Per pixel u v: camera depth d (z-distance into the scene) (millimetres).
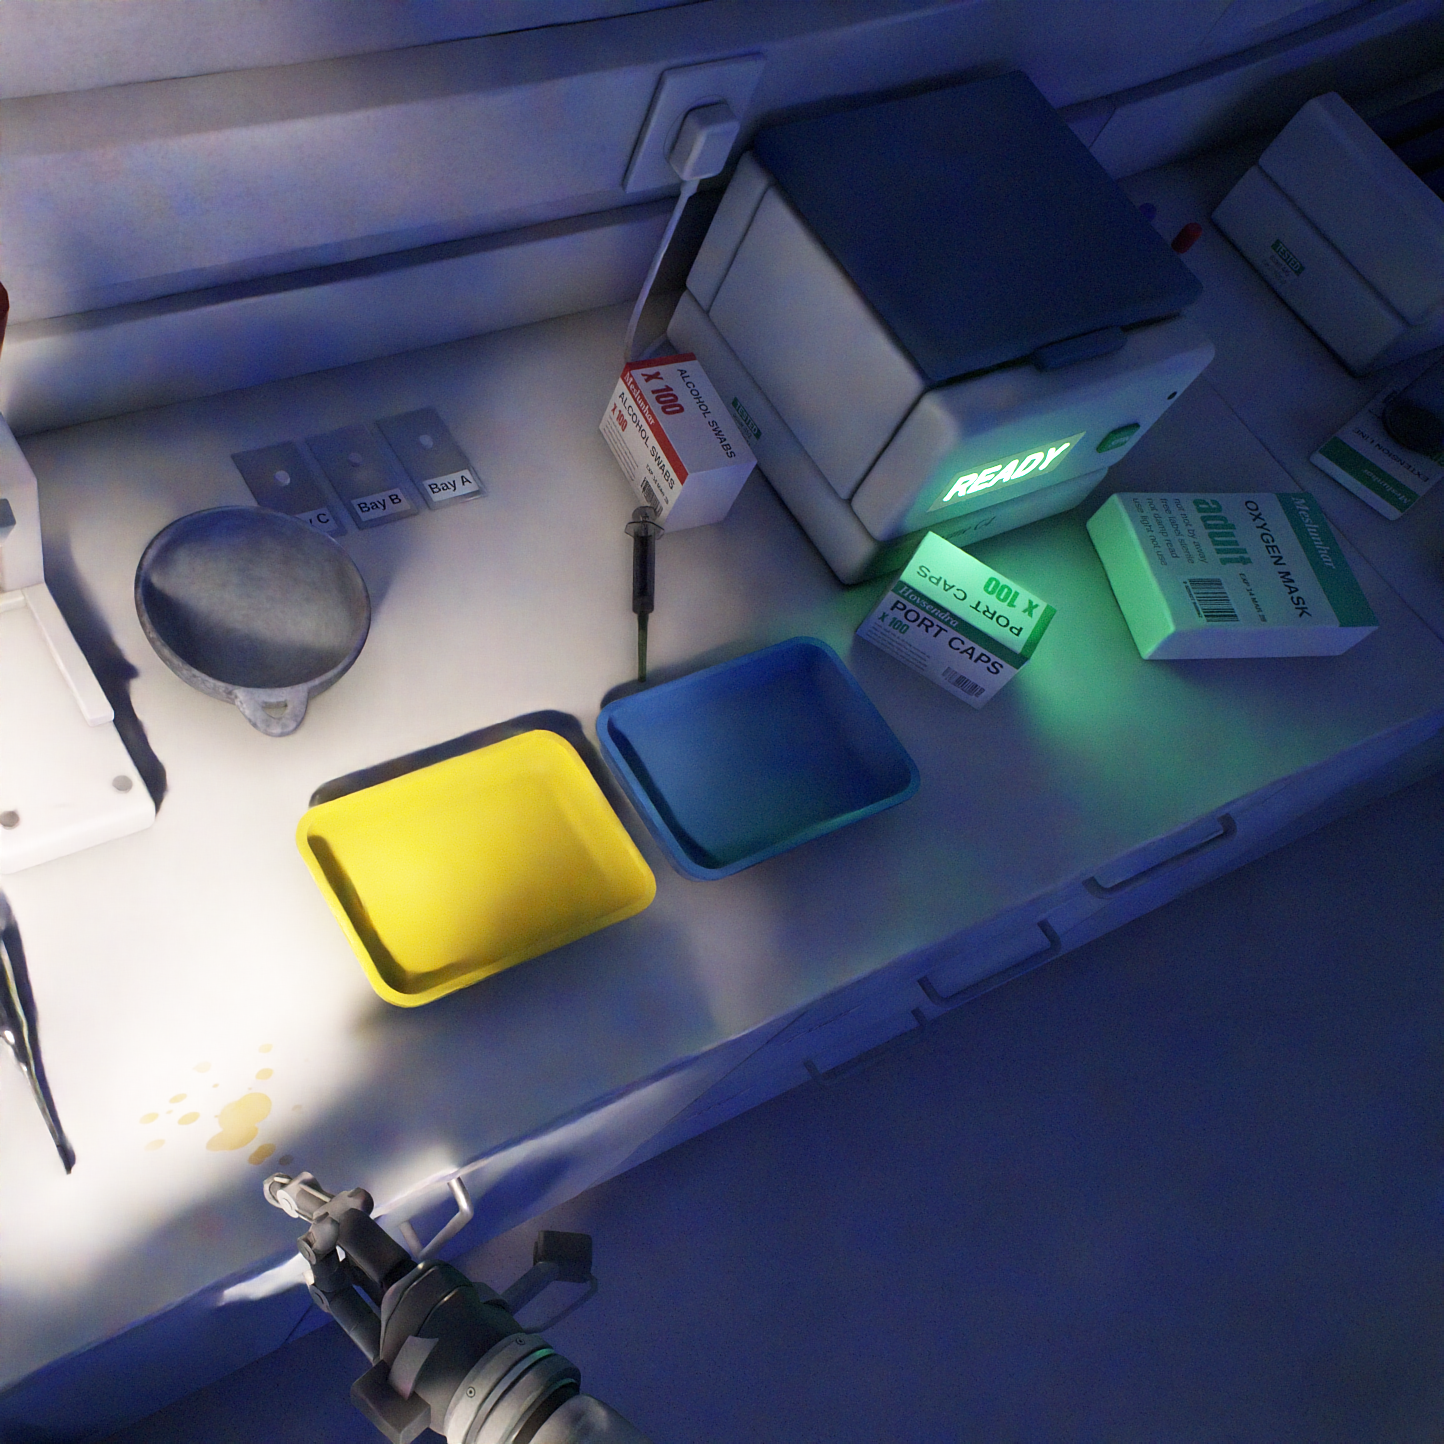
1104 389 989
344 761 921
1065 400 975
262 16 813
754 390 1086
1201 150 1409
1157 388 1027
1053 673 1091
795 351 1032
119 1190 773
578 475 1073
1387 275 1277
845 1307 1802
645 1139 1449
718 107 956
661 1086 1111
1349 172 1279
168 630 899
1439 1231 2045
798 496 1083
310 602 936
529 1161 1130
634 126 955
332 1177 801
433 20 869
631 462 1069
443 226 1018
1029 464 1034
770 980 920
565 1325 1714
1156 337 1018
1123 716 1088
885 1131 1922
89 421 992
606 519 1060
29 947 820
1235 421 1265
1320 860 2302
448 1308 575
